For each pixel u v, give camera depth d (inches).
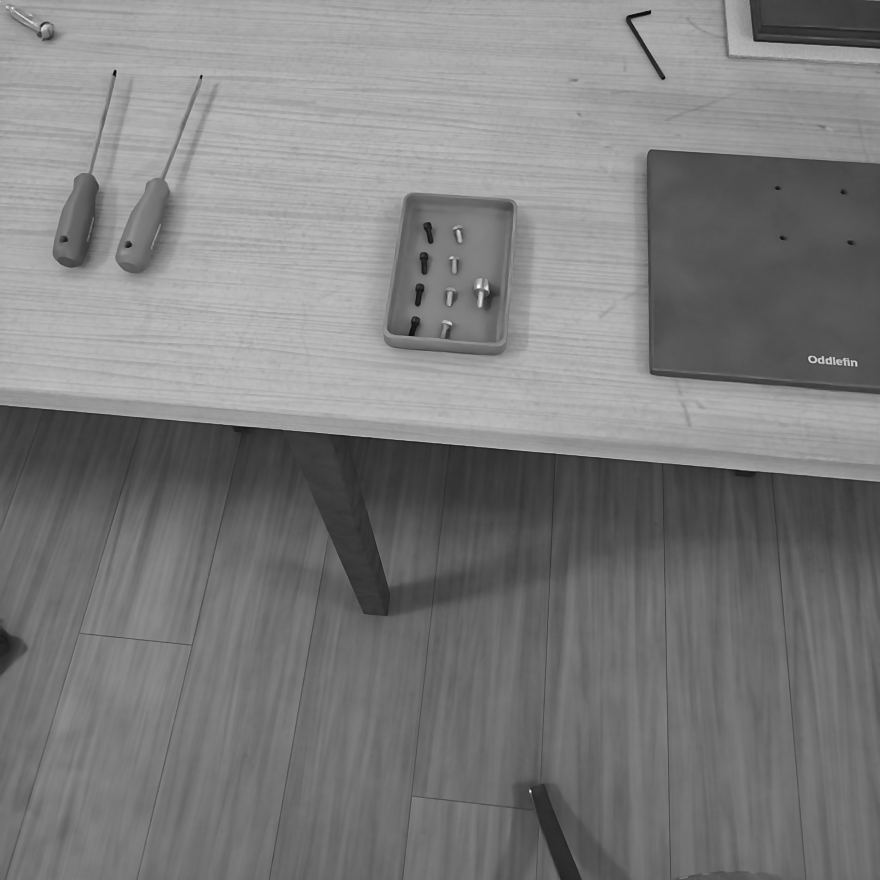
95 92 26.07
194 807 46.13
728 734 47.34
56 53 26.92
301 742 47.57
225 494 54.64
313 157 24.65
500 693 48.59
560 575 51.74
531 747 47.22
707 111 25.20
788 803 45.67
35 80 26.37
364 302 22.24
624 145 24.64
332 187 24.10
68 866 44.92
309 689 48.90
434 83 25.97
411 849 44.99
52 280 22.76
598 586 51.38
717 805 45.69
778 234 22.53
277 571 52.20
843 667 48.90
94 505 54.46
